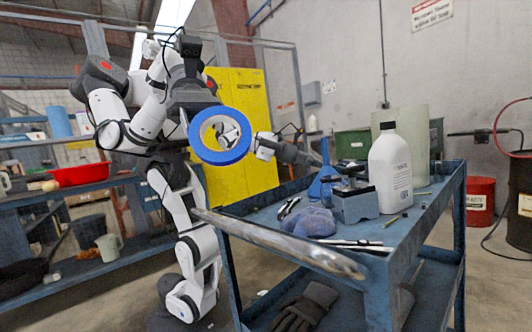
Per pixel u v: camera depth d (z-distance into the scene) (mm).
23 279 1563
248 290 1578
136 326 1401
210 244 980
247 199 691
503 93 1884
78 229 2289
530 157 1417
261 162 2673
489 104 1966
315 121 3513
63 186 1636
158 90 565
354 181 540
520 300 1185
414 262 884
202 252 944
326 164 770
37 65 12303
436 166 741
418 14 2234
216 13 4160
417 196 641
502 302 1189
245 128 439
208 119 439
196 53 466
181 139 940
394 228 478
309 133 3700
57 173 1595
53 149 5724
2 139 1637
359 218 532
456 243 822
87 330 1429
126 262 1830
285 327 651
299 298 753
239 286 1635
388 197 540
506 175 1977
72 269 1813
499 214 2070
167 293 1176
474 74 2002
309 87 3424
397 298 307
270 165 2751
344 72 3035
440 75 2201
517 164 1514
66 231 3628
